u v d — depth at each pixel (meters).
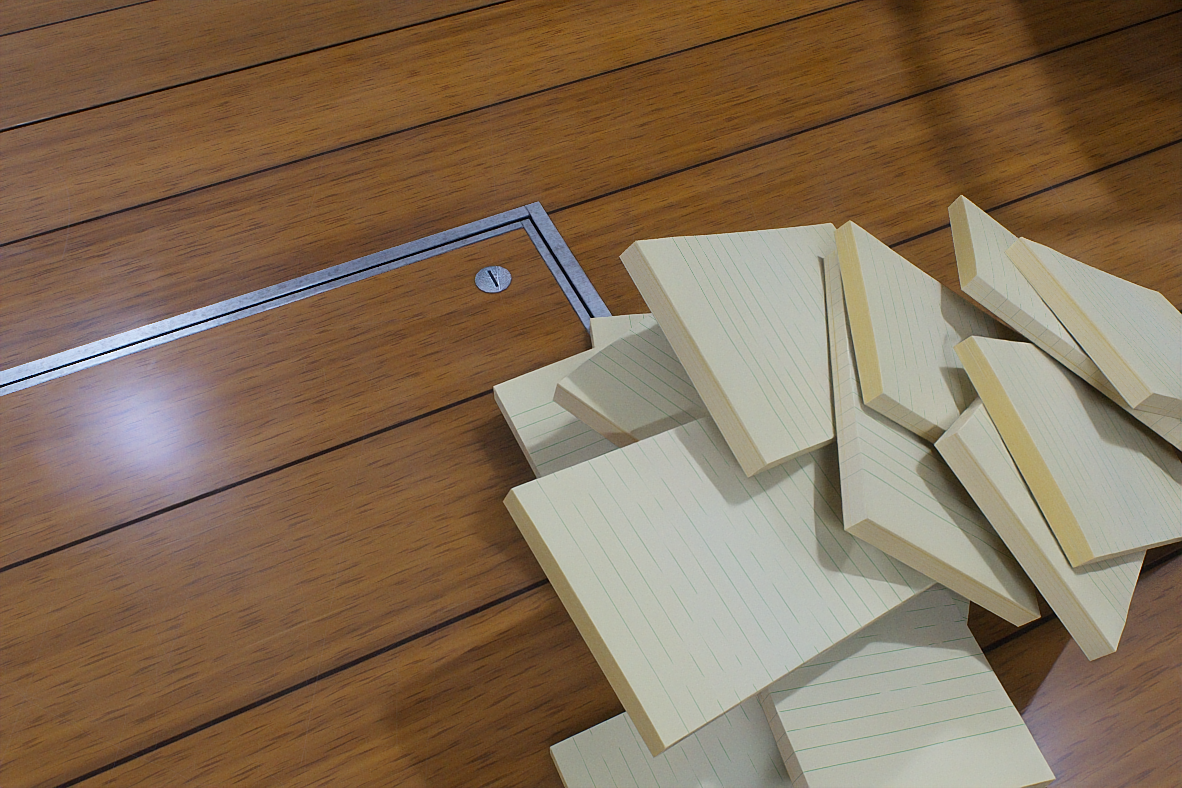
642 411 0.422
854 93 0.700
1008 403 0.405
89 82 0.706
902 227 0.618
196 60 0.722
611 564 0.343
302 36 0.740
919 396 0.407
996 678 0.406
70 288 0.586
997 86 0.705
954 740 0.382
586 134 0.672
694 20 0.753
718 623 0.345
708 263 0.410
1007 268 0.474
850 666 0.396
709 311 0.392
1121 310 0.498
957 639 0.416
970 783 0.371
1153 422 0.462
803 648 0.352
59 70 0.714
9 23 0.749
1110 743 0.427
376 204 0.630
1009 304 0.448
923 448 0.412
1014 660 0.450
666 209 0.628
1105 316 0.473
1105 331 0.451
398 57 0.724
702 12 0.760
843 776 0.363
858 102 0.694
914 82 0.707
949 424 0.412
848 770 0.365
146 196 0.634
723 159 0.657
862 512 0.363
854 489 0.372
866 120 0.682
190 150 0.661
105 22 0.750
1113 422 0.469
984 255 0.468
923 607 0.423
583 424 0.492
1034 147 0.665
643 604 0.338
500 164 0.654
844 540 0.389
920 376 0.415
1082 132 0.674
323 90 0.701
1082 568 0.393
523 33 0.743
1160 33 0.744
